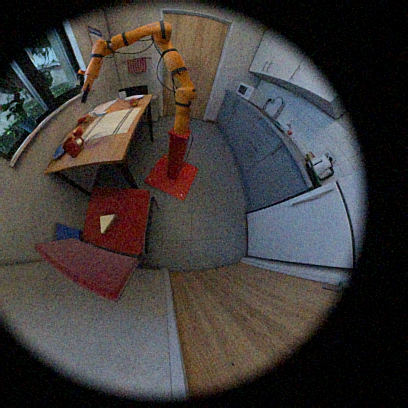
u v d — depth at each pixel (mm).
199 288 491
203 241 935
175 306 322
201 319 198
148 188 1120
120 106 558
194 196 1091
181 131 552
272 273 325
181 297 407
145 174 1179
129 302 286
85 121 478
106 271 236
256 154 763
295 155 259
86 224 525
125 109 520
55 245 242
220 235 949
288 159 351
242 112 749
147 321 179
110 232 516
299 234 239
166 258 886
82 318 100
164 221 1006
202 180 1158
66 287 212
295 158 266
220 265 836
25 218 220
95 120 493
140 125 1551
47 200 421
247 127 777
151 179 1142
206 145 1371
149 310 248
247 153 920
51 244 230
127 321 162
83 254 288
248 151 893
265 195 693
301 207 255
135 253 484
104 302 236
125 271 268
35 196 309
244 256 843
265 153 620
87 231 511
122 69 575
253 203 885
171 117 1664
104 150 363
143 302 304
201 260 870
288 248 308
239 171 1214
